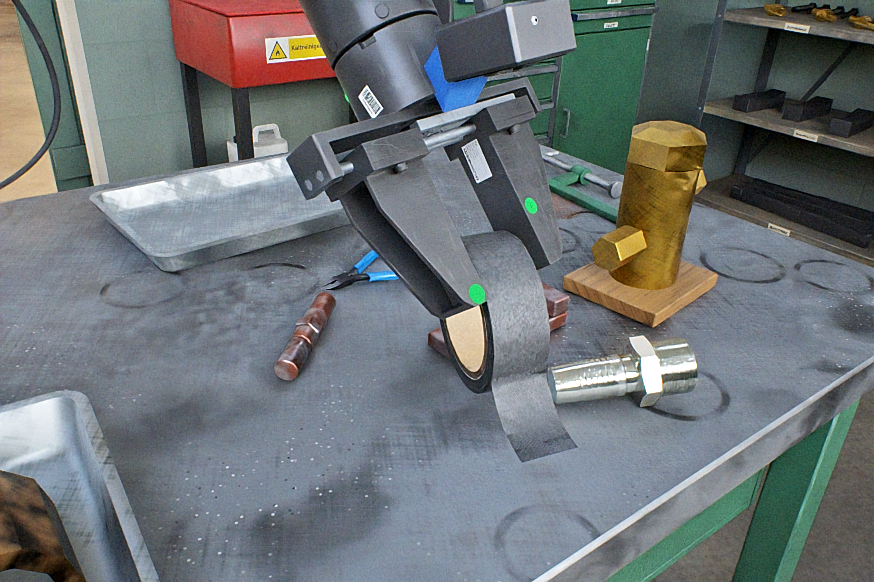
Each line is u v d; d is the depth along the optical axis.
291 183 0.928
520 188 0.369
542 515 0.449
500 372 0.349
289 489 0.460
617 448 0.506
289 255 0.751
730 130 3.473
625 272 0.684
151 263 0.724
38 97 2.628
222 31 2.109
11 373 0.557
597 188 0.959
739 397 0.564
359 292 0.688
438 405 0.541
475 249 0.352
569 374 0.533
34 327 0.614
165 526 0.430
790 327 0.660
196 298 0.664
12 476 0.412
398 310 0.661
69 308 0.643
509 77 2.682
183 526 0.431
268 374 0.567
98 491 0.427
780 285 0.733
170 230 0.789
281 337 0.614
